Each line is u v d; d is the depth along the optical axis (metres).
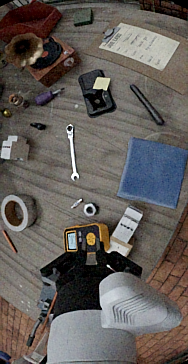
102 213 0.456
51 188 0.495
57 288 0.174
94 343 0.081
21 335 1.897
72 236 0.440
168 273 1.248
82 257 0.223
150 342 1.296
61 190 0.486
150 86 0.398
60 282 0.180
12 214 0.527
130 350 0.081
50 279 0.192
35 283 0.541
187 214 1.195
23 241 0.540
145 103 0.391
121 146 0.432
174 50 0.359
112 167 0.442
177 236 1.223
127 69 0.412
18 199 0.475
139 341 1.335
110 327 0.096
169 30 0.355
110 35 0.409
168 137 0.396
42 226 0.512
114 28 0.399
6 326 1.987
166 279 1.254
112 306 0.090
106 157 0.445
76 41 0.449
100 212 0.457
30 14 0.445
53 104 0.482
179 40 0.349
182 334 1.185
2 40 0.514
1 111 0.515
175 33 0.351
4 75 0.543
